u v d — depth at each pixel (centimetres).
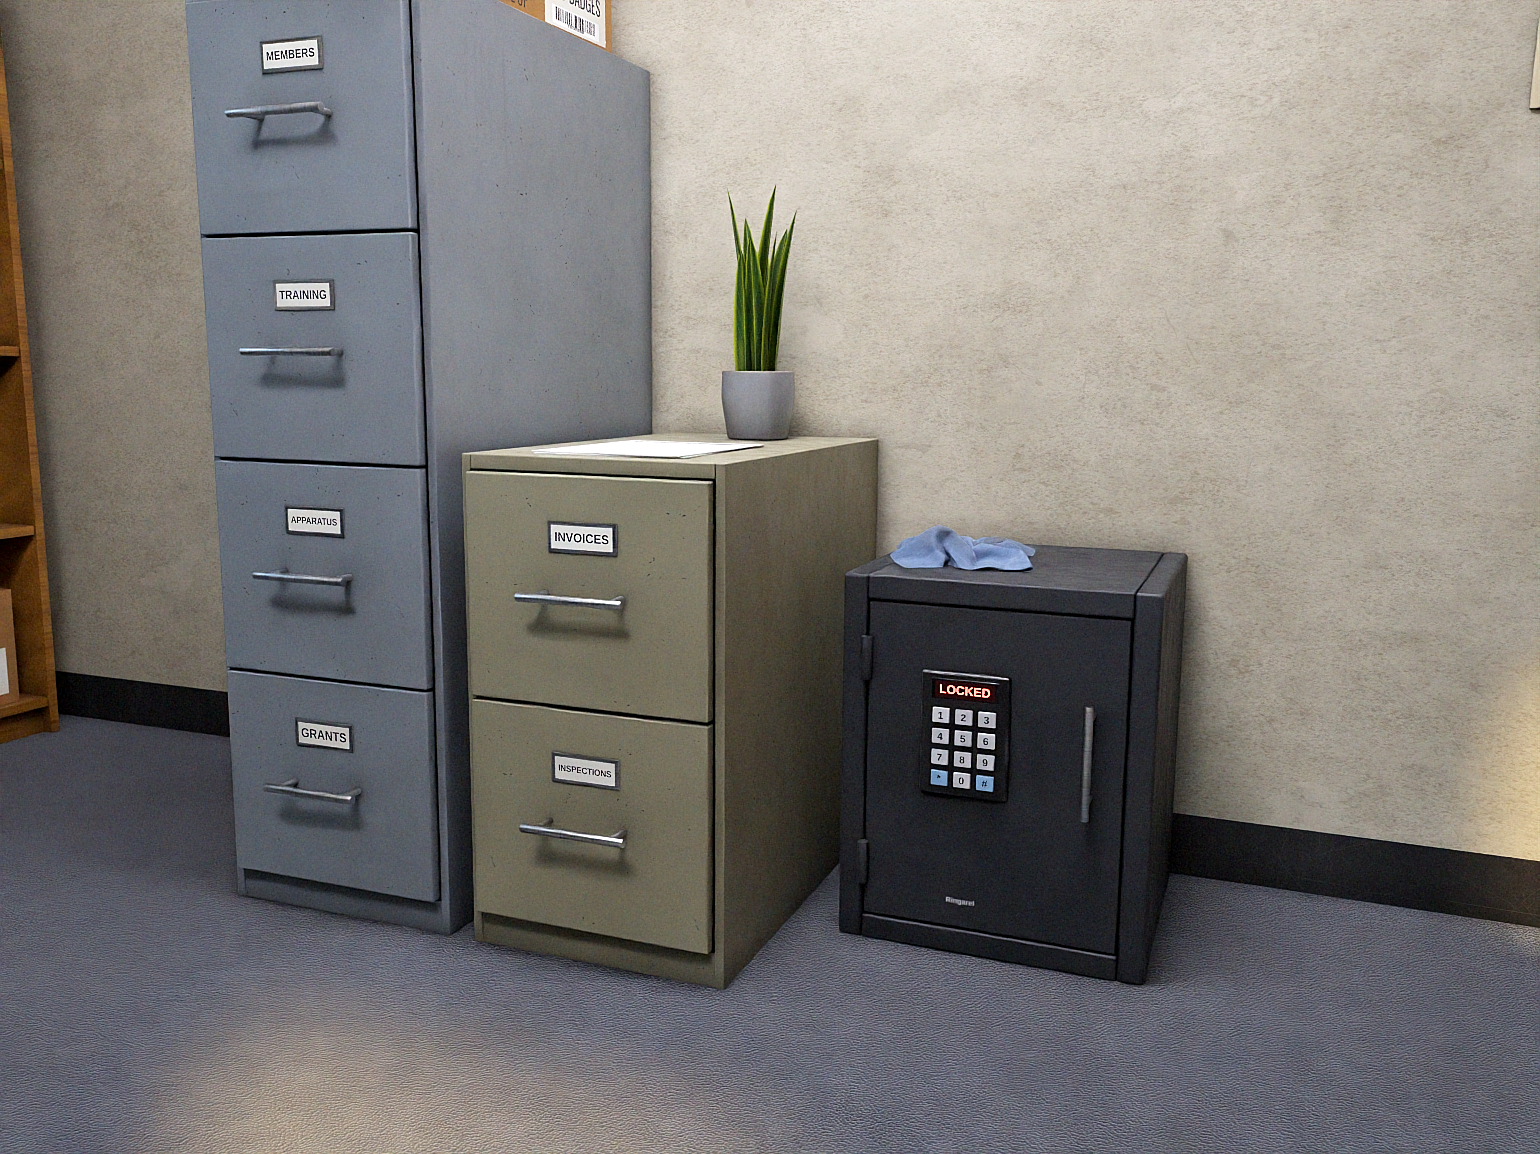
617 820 167.8
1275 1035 157.8
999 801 173.2
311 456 177.8
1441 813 192.0
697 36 217.5
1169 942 182.7
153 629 282.1
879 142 208.7
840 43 208.8
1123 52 193.4
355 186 168.9
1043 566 183.3
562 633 166.9
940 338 209.4
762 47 213.6
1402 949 181.6
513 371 188.1
